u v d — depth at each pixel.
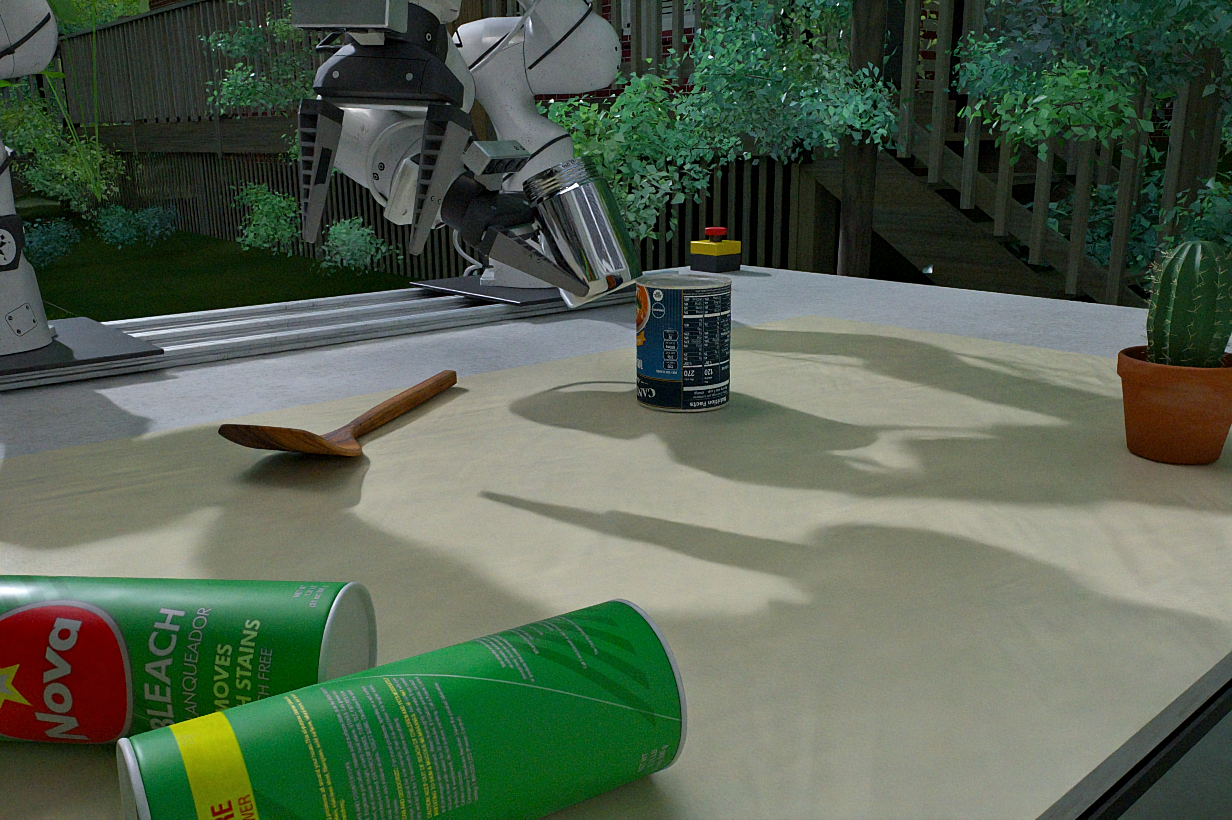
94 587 0.411
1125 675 0.470
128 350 1.100
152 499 0.714
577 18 1.449
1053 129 2.312
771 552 0.613
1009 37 2.584
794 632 0.514
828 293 1.650
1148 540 0.627
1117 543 0.623
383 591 0.564
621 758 0.361
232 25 8.172
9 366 1.025
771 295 1.634
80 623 0.395
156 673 0.387
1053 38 2.476
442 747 0.326
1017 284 3.708
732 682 0.467
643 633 0.377
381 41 0.787
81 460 0.804
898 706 0.446
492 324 1.395
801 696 0.454
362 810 0.310
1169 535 0.635
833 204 4.430
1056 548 0.616
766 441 0.840
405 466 0.782
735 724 0.433
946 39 3.711
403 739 0.322
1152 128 2.246
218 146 8.786
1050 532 0.641
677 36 4.669
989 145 4.849
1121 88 2.251
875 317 1.425
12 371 1.017
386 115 1.084
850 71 2.783
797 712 0.442
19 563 0.606
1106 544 0.621
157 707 0.388
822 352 1.189
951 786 0.390
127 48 9.994
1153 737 0.445
